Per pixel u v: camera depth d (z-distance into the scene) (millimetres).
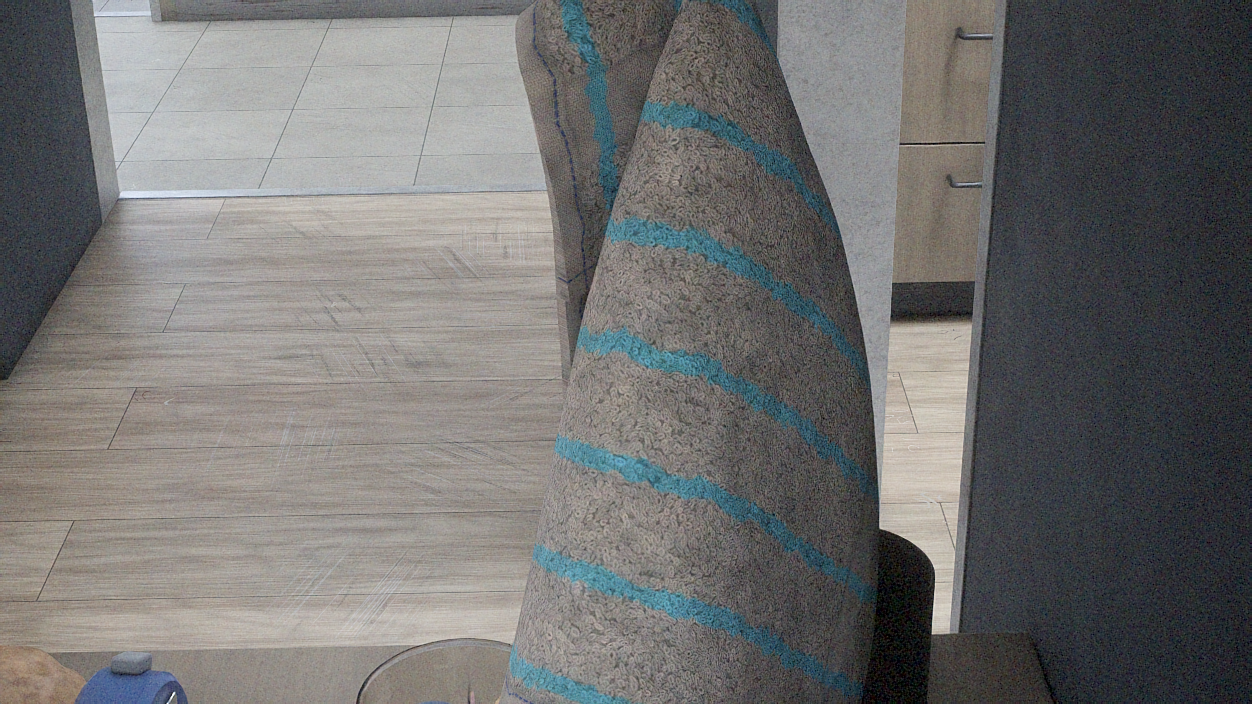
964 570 1159
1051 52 909
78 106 3711
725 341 535
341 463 2964
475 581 2658
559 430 559
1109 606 822
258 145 4269
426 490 2885
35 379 3240
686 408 531
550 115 531
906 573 870
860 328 608
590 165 543
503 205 3922
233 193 3998
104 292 3560
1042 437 944
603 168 546
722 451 537
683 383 530
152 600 2627
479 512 2825
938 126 3194
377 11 5154
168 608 2609
